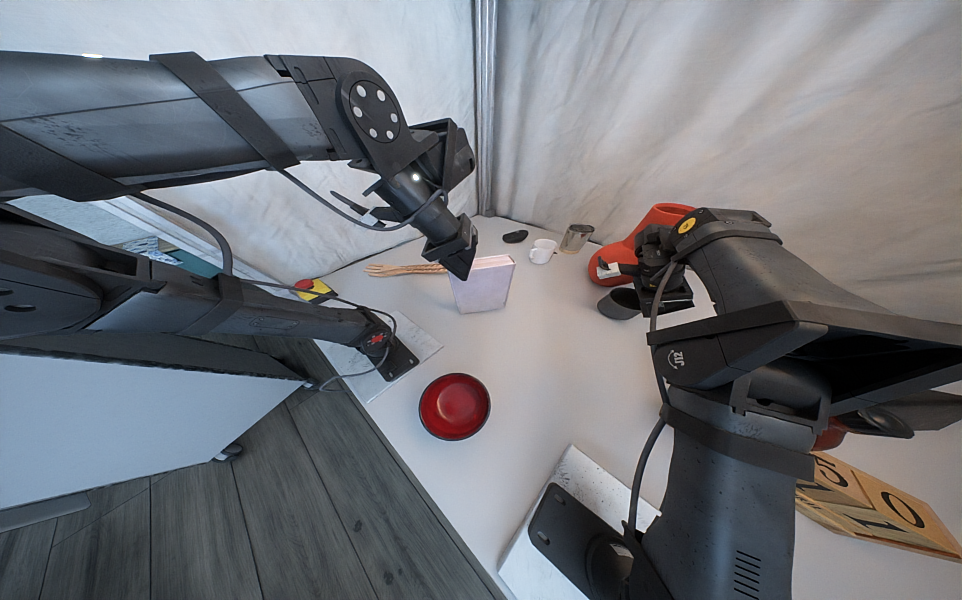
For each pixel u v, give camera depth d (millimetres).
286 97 111
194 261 1376
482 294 421
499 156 723
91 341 479
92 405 451
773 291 143
